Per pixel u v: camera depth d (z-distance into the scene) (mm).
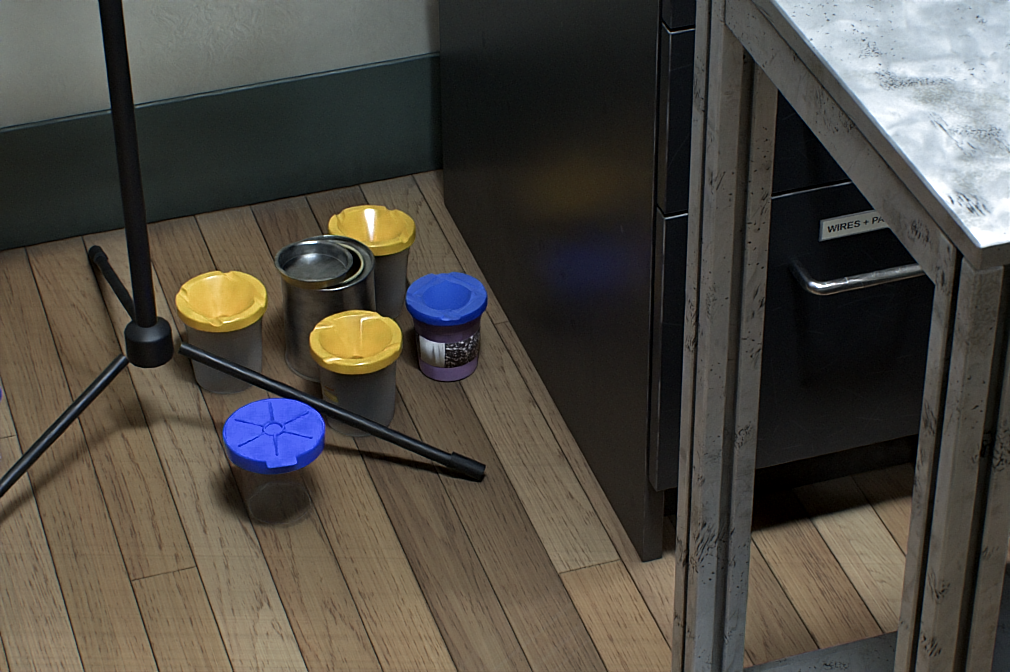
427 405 2431
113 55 2145
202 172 2658
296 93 2639
